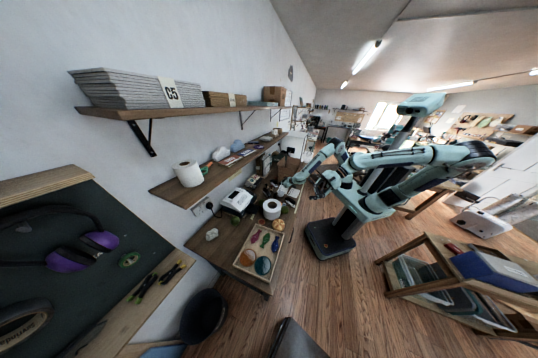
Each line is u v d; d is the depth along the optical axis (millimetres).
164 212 582
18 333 267
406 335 981
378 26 1063
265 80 1132
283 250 724
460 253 817
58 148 288
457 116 3379
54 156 286
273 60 1168
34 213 238
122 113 233
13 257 256
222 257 672
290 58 1560
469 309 857
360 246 1641
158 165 507
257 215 940
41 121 260
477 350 920
